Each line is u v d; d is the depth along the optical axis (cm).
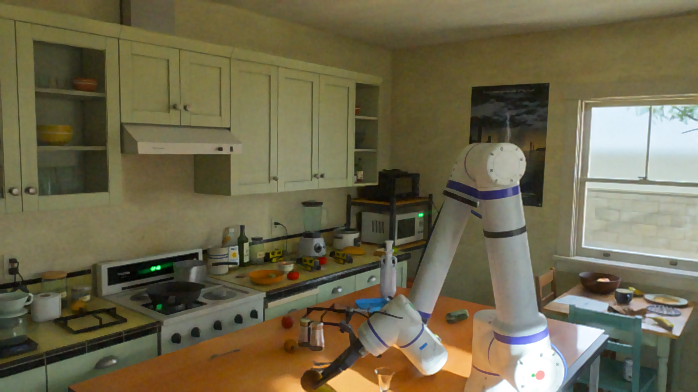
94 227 271.5
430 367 150.2
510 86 402.4
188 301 249.7
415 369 204.4
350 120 374.7
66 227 260.7
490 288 422.8
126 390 183.1
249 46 342.3
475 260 429.4
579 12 328.8
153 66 254.9
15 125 209.7
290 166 332.3
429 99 446.6
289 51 370.4
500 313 155.3
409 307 147.2
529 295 151.4
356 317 265.2
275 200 369.9
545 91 386.4
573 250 383.0
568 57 375.1
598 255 375.5
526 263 150.6
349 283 341.0
